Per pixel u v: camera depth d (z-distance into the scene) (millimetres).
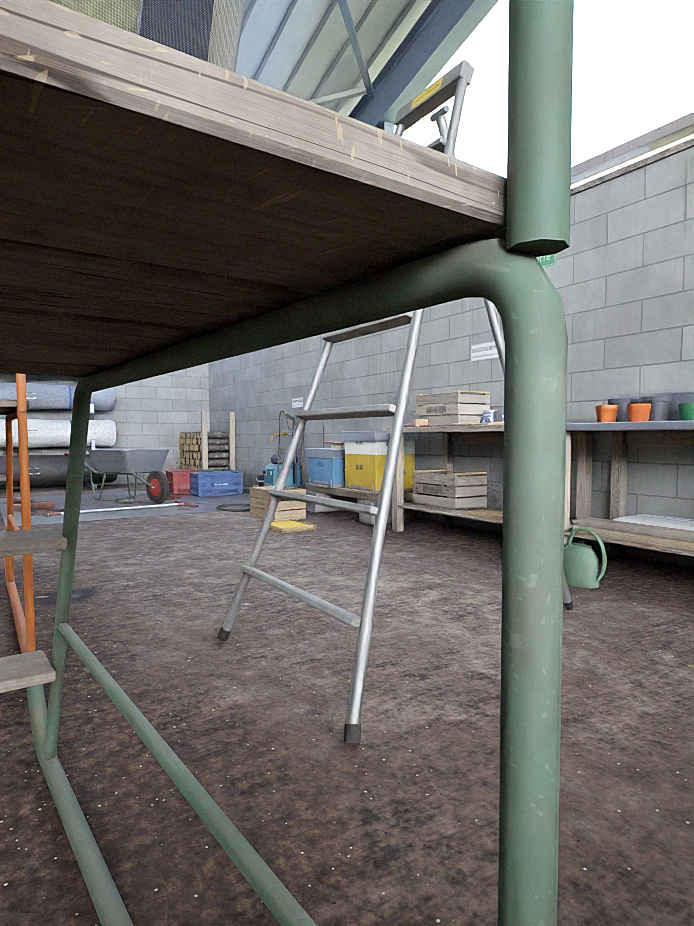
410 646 2187
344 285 362
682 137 3626
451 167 248
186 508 6373
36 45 157
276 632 2350
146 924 946
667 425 2839
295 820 1200
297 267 339
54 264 331
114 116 178
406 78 5710
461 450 5045
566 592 2595
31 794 1291
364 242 296
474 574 3314
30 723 1611
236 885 1027
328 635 2312
